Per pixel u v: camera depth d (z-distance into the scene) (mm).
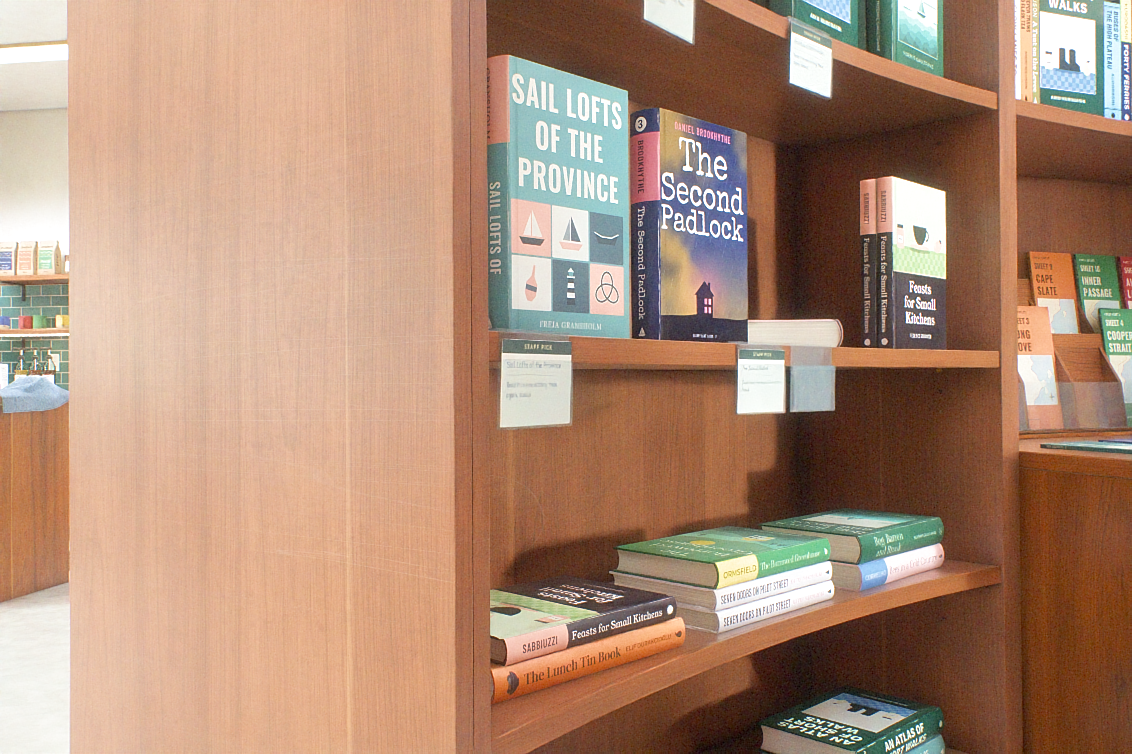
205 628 892
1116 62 1655
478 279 757
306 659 819
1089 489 1383
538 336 827
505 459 1239
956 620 1519
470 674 744
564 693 886
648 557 1164
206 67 893
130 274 957
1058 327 1948
